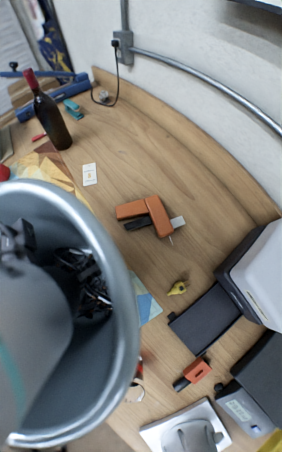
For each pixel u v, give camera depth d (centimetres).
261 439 16.1
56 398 8.9
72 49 63.3
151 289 34.3
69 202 12.1
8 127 54.3
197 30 19.1
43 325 6.3
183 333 29.8
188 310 31.2
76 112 51.6
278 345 24.5
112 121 53.8
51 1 39.3
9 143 49.8
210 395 23.6
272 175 29.0
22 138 52.0
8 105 146.3
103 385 7.9
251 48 15.2
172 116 44.3
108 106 57.9
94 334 24.4
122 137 50.5
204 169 46.4
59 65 72.6
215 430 18.1
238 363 25.7
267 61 14.9
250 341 28.7
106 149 48.4
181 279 35.2
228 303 32.1
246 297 25.0
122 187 43.4
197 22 17.7
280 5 6.6
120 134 51.0
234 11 12.2
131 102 57.0
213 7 13.6
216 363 27.1
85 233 11.4
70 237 29.0
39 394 9.2
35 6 51.9
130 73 46.0
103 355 14.3
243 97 22.5
